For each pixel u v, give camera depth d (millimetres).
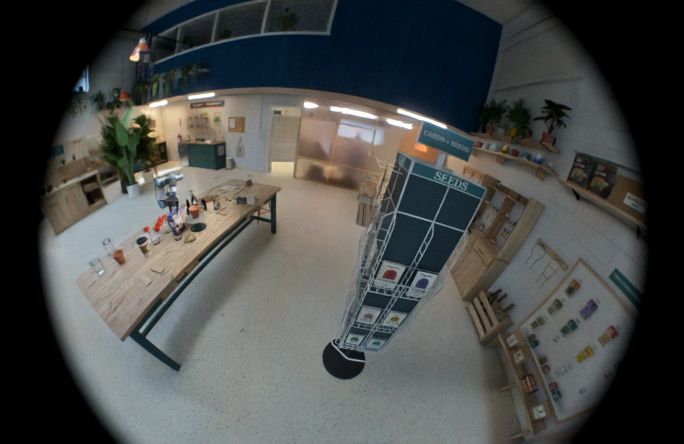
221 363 1093
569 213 1022
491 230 2170
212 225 1407
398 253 587
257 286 1870
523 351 1103
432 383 1275
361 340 912
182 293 1471
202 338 1199
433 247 557
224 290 1695
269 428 804
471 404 1060
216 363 1076
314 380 1204
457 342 1685
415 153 4412
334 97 3672
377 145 8152
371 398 1140
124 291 623
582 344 583
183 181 3779
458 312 2087
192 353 1054
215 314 1437
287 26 2473
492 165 2436
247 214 1723
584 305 691
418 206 492
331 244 2843
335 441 818
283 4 2124
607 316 438
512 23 1189
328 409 1022
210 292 1614
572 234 971
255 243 2465
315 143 4991
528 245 1570
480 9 1357
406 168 473
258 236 2614
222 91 3362
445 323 1911
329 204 4113
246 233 2606
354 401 1105
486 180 2284
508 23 1278
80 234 1242
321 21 2899
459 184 436
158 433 426
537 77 1167
